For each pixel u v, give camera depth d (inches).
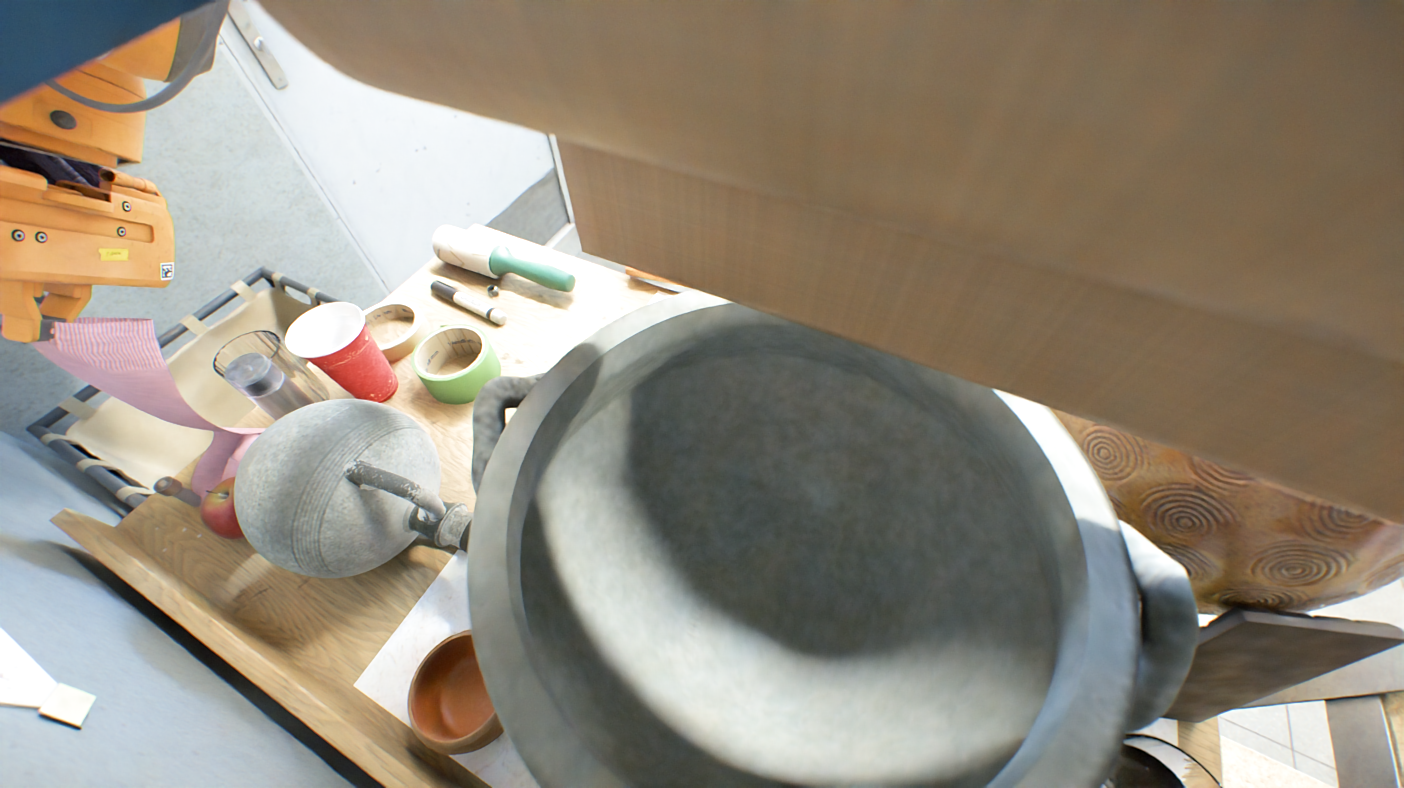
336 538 16.04
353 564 16.99
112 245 16.13
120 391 17.39
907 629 15.45
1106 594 8.65
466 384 23.53
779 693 16.33
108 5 4.95
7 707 9.51
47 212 14.14
